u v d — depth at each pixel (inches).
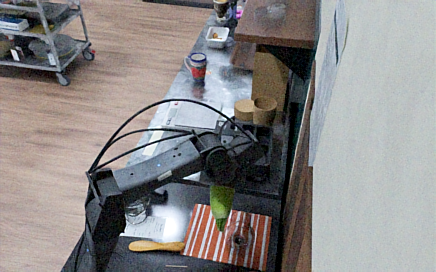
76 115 122.34
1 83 135.79
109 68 145.17
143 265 42.68
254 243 44.86
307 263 20.11
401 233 7.89
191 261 43.10
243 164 33.03
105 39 163.49
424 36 8.25
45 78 138.84
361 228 11.06
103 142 112.52
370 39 13.62
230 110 66.65
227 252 43.89
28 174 102.29
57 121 119.82
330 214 16.46
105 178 29.13
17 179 100.88
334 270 14.07
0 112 122.90
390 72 10.41
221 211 39.32
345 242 12.87
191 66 71.52
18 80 137.49
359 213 11.52
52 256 83.71
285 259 37.94
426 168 7.10
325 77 25.85
